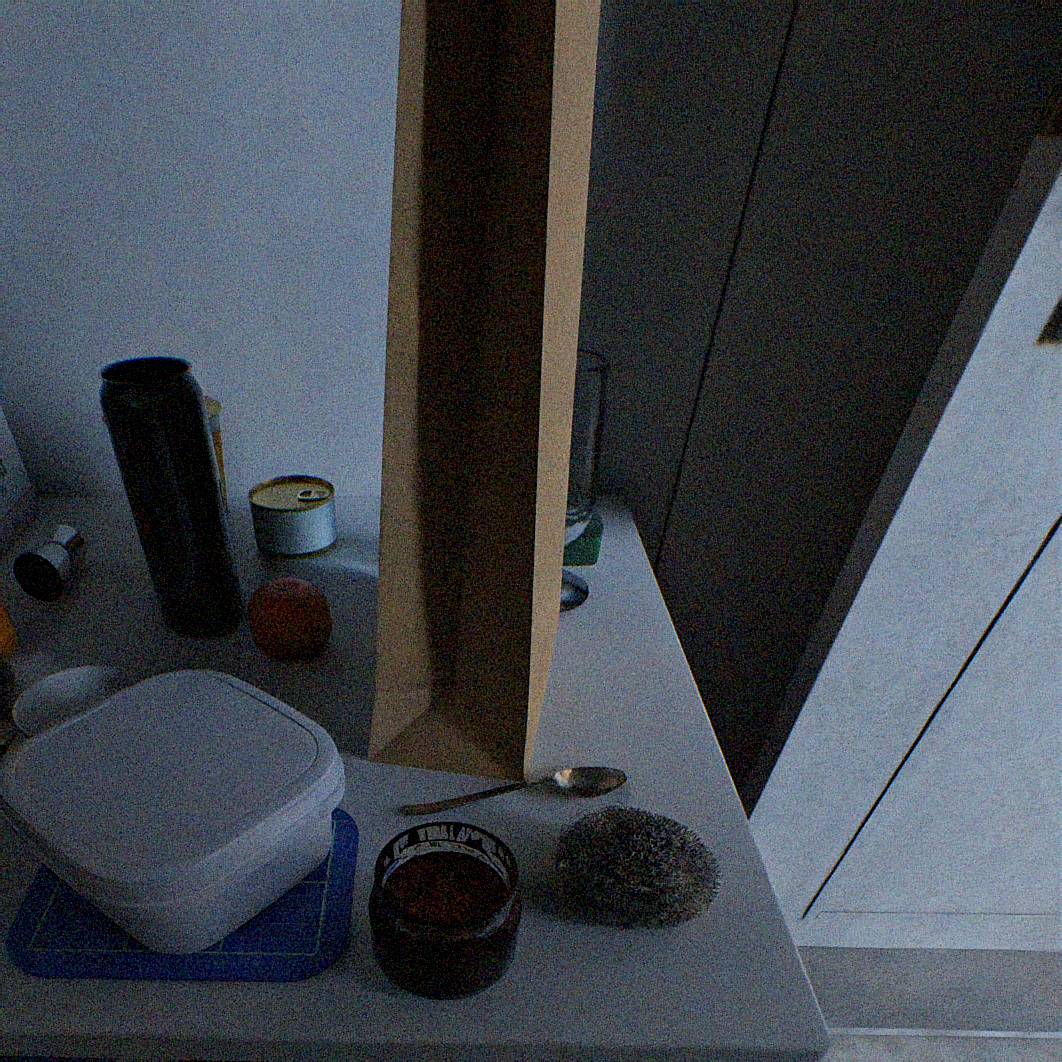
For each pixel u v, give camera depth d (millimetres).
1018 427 518
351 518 704
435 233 281
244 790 338
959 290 607
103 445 717
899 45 508
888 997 1080
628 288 613
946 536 576
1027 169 442
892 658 658
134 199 580
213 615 546
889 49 510
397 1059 349
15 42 519
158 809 329
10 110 545
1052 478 542
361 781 454
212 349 655
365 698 511
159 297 627
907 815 803
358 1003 349
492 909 333
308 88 532
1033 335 478
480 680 419
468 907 335
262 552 661
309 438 707
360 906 388
